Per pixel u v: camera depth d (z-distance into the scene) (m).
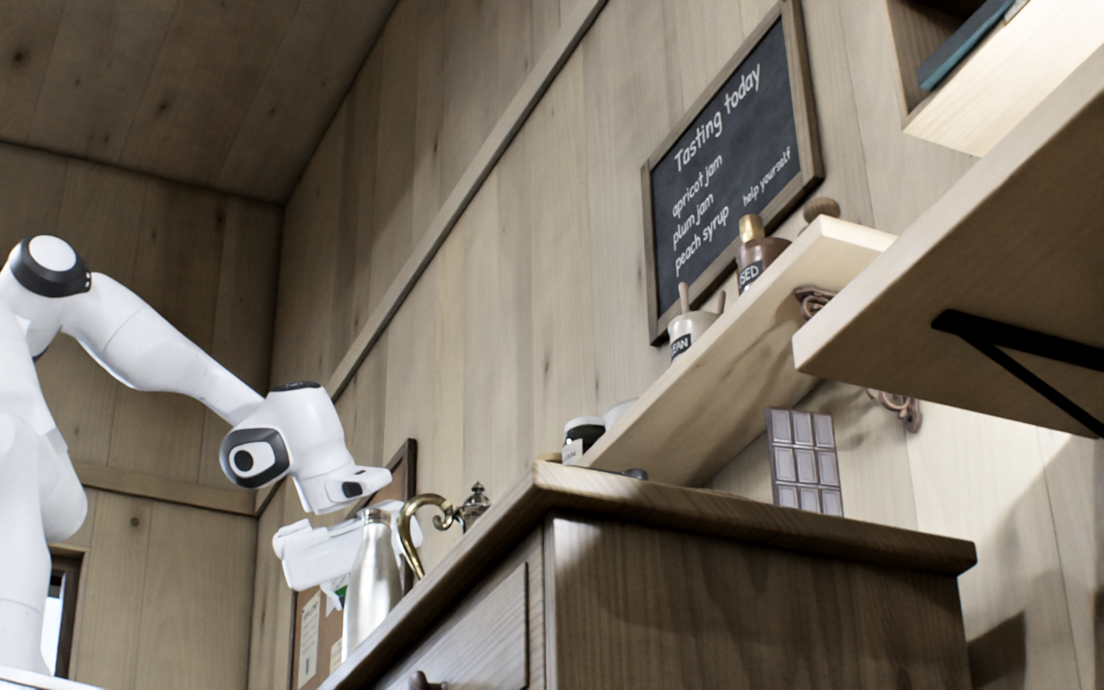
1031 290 1.222
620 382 2.470
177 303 4.875
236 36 4.465
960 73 1.414
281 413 2.247
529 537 1.378
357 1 4.340
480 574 1.465
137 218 4.962
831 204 1.766
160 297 4.860
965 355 1.304
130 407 4.641
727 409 1.972
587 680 1.279
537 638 1.317
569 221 2.807
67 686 1.731
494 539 1.401
